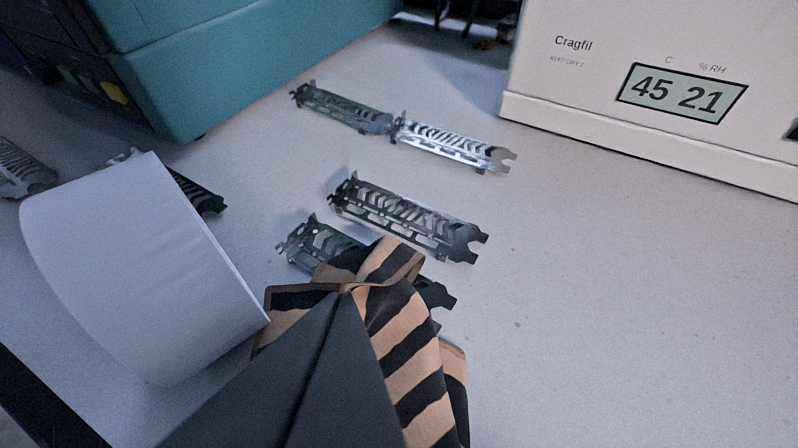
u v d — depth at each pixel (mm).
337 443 89
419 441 156
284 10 346
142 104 280
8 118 360
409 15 566
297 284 214
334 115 348
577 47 271
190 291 133
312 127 348
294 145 328
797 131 237
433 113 365
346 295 174
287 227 259
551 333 203
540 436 169
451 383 179
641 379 186
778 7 204
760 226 259
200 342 143
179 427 95
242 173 301
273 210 271
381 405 101
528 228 258
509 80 318
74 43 239
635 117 283
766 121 242
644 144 294
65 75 305
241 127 348
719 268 234
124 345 124
